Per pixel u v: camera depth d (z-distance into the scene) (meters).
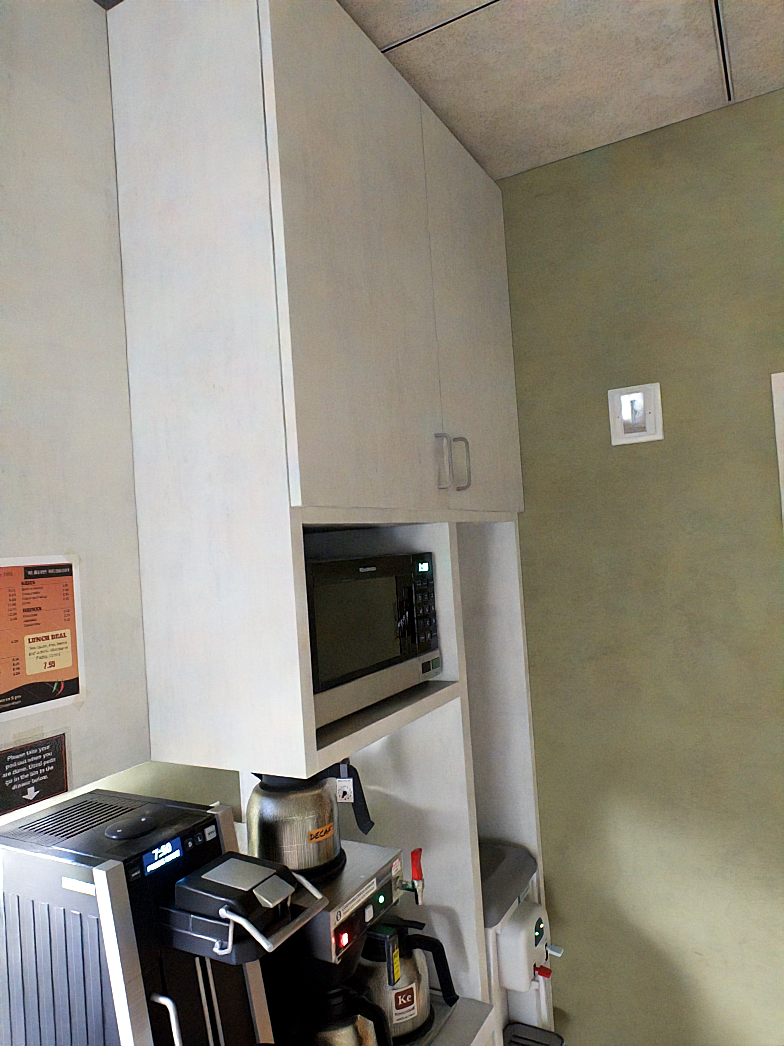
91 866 0.916
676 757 1.708
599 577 1.790
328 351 1.106
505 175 1.873
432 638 1.462
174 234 1.126
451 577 1.499
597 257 1.782
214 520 1.093
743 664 1.636
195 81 1.101
